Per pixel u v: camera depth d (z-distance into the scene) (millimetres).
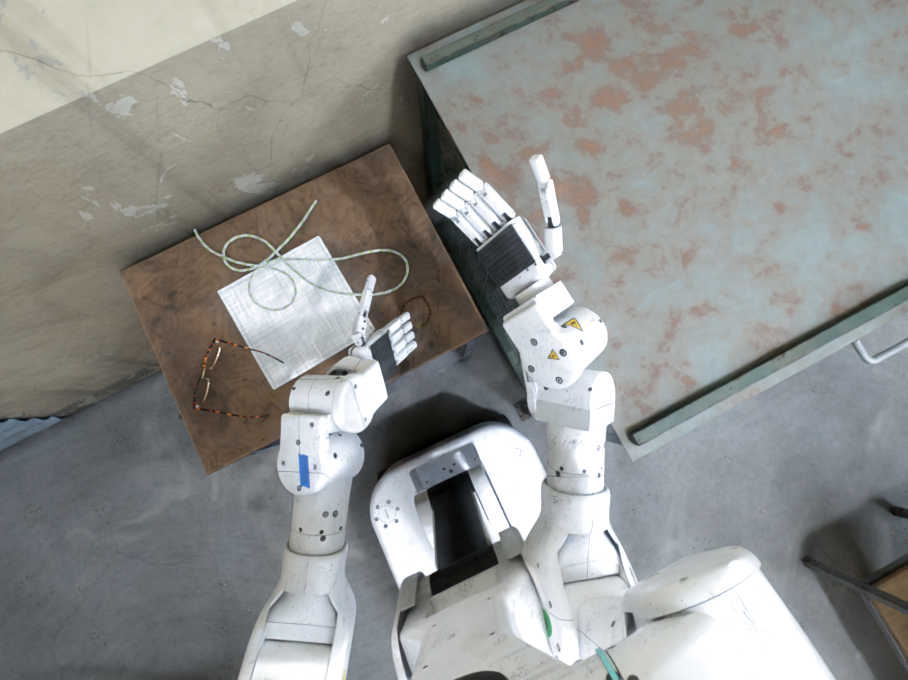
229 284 956
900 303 701
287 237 970
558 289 568
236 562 1616
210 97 710
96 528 1632
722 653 317
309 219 975
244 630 1585
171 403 1693
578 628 542
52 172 698
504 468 1293
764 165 749
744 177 746
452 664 428
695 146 753
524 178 746
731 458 1664
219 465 905
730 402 696
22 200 718
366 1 686
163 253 965
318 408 614
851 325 696
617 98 765
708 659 311
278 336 939
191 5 572
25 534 1630
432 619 581
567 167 749
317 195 983
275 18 641
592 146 754
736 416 1684
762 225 734
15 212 733
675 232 733
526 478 1289
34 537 1628
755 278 722
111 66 594
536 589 600
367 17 712
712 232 733
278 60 707
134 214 868
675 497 1645
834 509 1639
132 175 778
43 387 1361
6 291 895
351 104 875
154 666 1570
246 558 1618
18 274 867
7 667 1570
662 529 1630
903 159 750
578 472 586
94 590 1604
